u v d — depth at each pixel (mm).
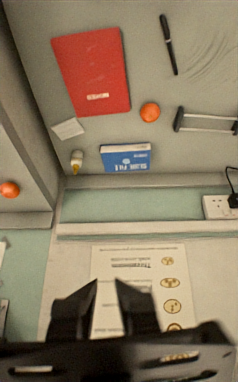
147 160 731
